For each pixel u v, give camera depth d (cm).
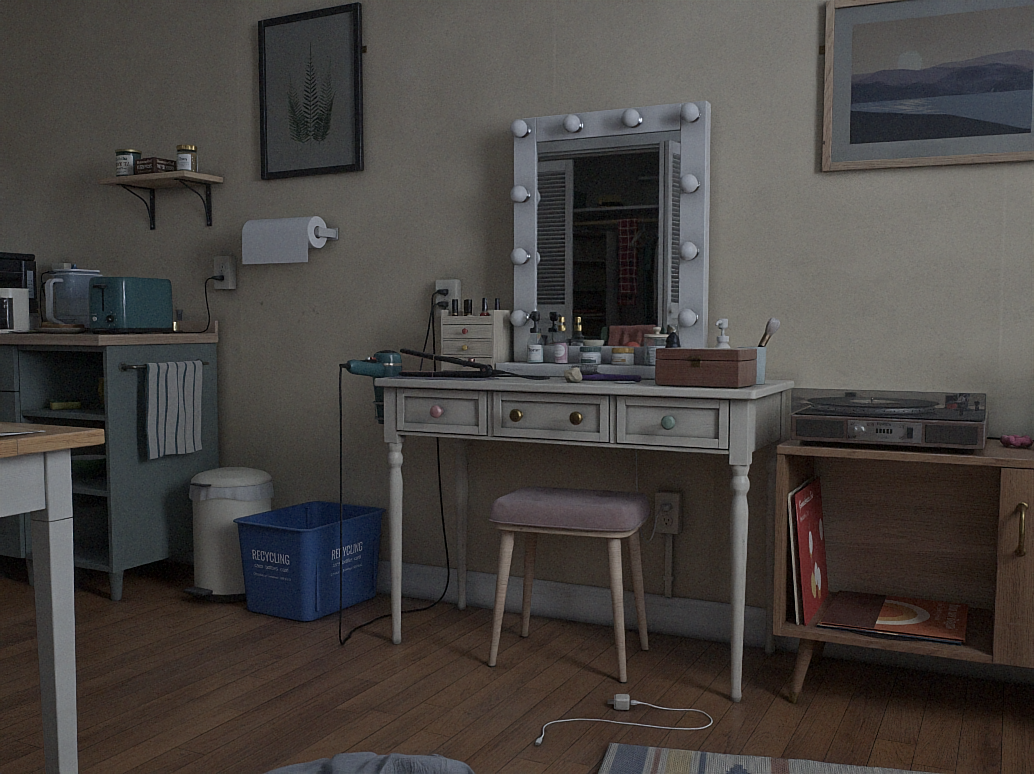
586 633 292.3
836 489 265.2
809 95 265.2
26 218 405.2
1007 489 211.3
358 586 321.7
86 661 266.6
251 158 350.9
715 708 235.1
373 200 329.1
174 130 366.1
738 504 234.9
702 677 255.8
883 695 242.9
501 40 304.6
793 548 237.4
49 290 346.8
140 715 230.1
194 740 216.4
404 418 274.7
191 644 281.3
